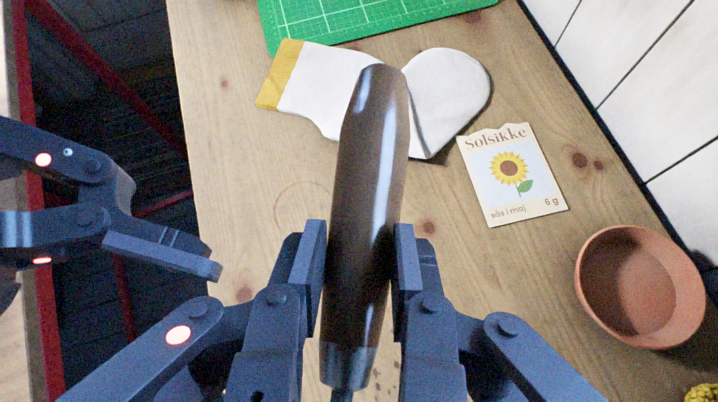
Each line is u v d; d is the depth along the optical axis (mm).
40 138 128
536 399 77
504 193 367
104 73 729
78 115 1539
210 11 487
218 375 96
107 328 1209
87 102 1561
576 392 77
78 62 1484
